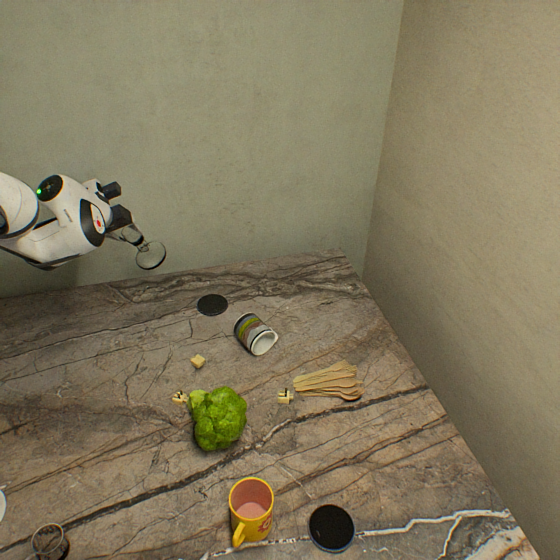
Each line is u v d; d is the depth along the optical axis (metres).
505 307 1.287
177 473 1.149
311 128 1.657
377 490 1.121
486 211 1.296
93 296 1.623
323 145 1.707
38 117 1.406
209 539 1.036
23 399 1.306
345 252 2.021
